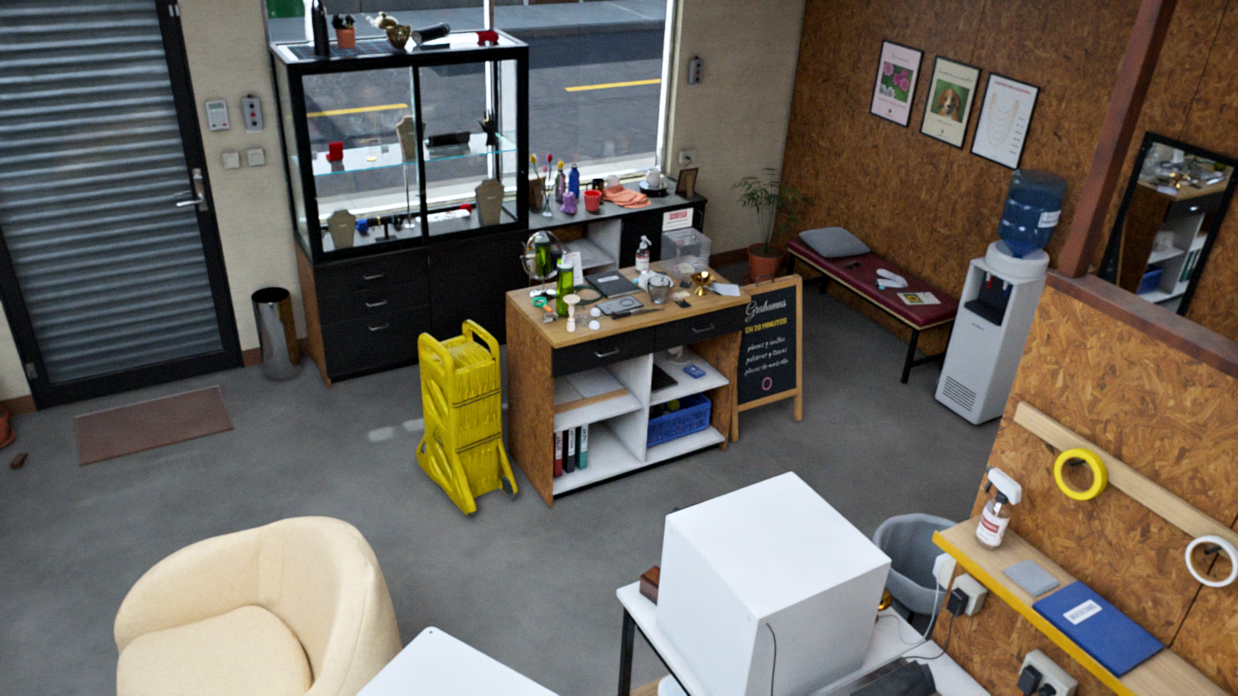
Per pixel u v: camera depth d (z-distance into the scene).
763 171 6.341
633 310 3.938
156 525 3.953
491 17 4.924
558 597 3.719
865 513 4.274
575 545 3.989
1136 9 4.020
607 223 5.540
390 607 2.826
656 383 4.366
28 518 3.944
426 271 4.892
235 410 4.725
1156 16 1.642
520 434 4.321
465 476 4.121
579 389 4.306
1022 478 2.124
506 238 5.047
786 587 2.175
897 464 4.618
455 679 2.283
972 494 4.437
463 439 4.016
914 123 5.282
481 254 5.014
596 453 4.425
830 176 6.000
